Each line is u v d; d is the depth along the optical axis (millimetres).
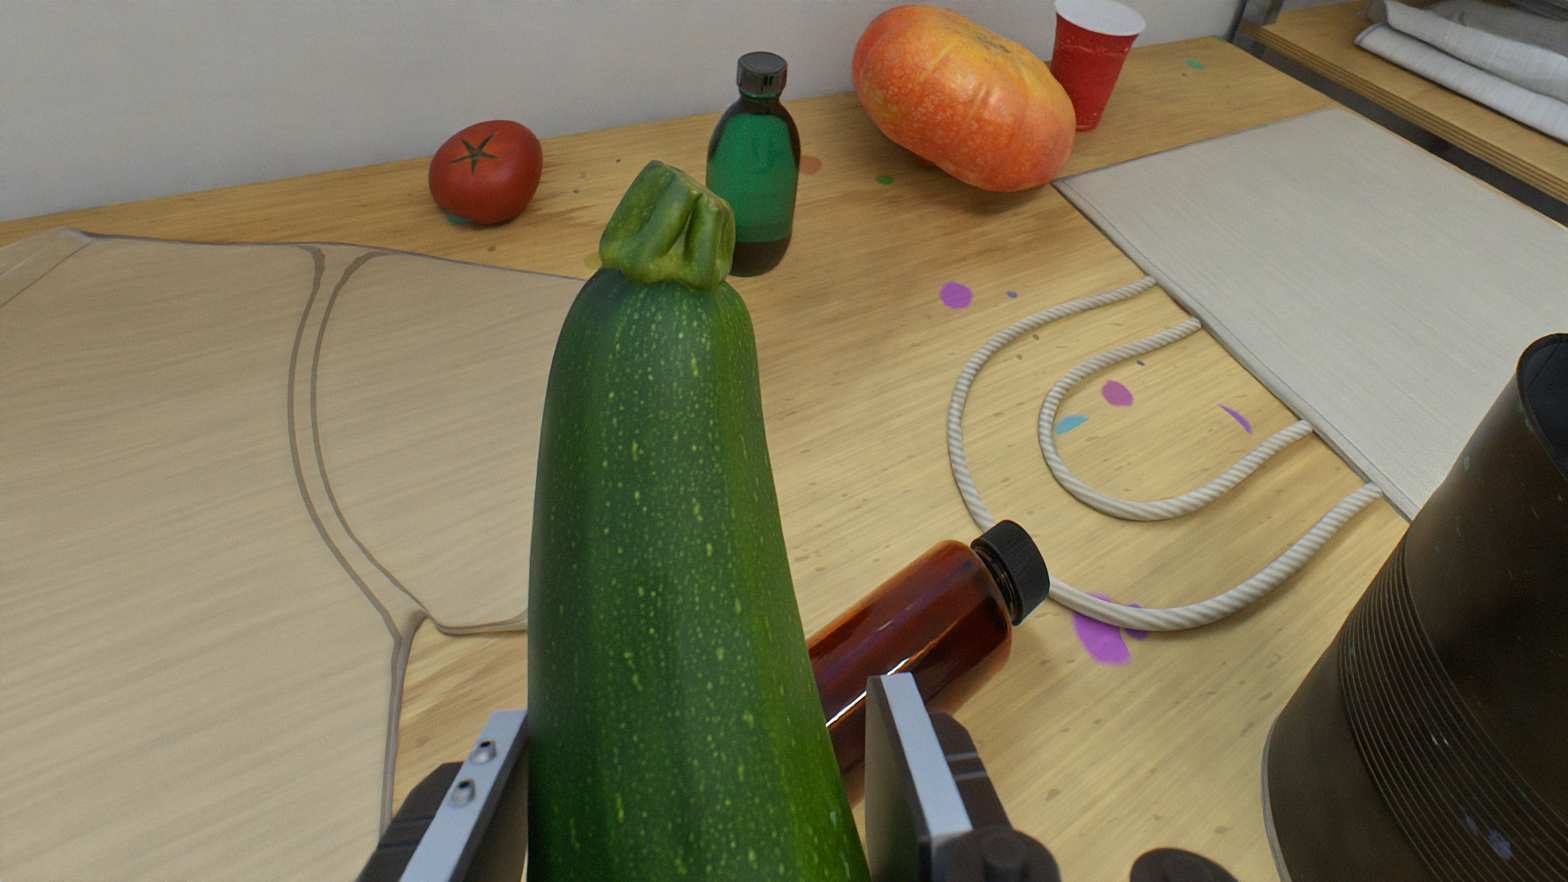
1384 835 208
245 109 459
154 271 388
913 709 106
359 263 412
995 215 536
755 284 443
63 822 214
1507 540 183
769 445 353
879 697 109
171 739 233
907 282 463
